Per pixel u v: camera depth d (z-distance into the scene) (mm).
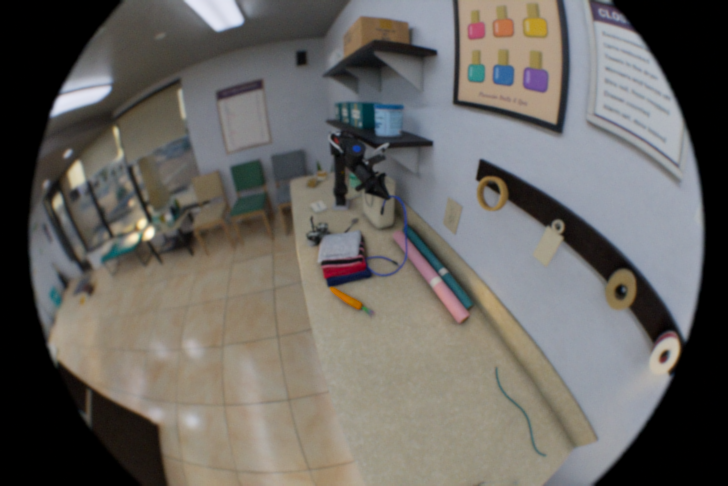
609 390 136
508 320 517
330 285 766
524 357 444
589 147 219
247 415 901
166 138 1718
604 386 157
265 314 1620
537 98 290
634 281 133
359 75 892
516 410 340
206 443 611
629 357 116
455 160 646
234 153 2257
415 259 822
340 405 428
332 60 988
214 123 1920
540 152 344
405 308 685
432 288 732
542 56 218
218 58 1445
